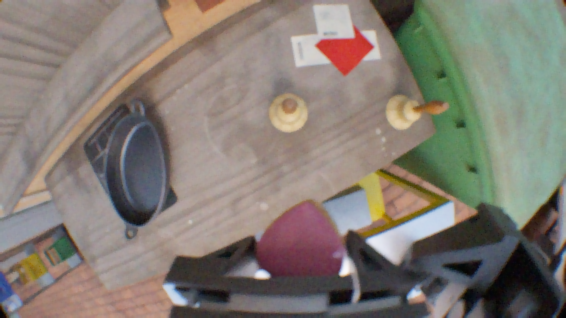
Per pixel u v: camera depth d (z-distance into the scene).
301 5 0.419
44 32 0.149
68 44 0.197
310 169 0.464
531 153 0.279
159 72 0.440
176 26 0.358
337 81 0.440
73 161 0.469
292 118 0.396
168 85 0.443
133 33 0.211
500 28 0.249
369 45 0.427
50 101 0.222
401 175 1.328
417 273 0.464
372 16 0.419
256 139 0.457
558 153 0.278
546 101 0.263
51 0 0.124
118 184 0.452
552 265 0.051
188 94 0.446
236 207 0.477
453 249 0.073
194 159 0.464
